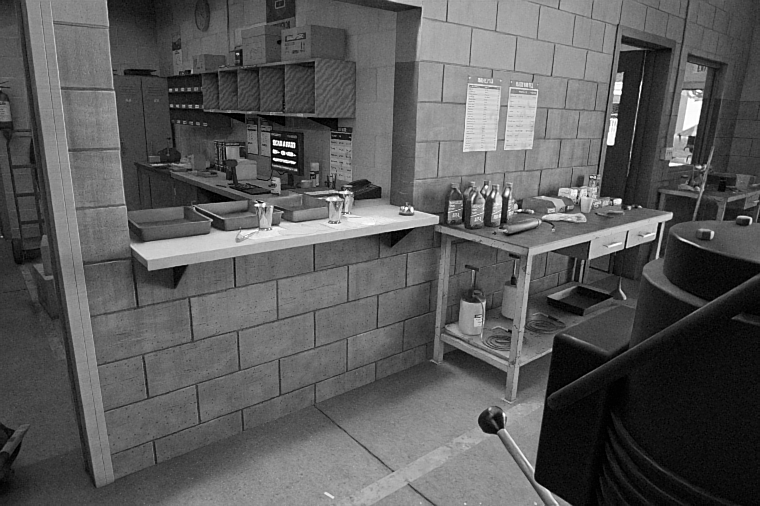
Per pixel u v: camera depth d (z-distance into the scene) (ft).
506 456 7.569
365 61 10.333
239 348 7.585
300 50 10.452
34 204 18.657
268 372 8.015
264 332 7.796
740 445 0.905
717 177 16.777
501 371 10.083
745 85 18.431
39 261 16.020
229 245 6.490
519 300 8.513
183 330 6.957
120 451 6.789
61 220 5.681
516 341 8.691
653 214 11.192
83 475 6.868
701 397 0.945
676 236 1.051
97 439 6.500
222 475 6.992
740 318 0.877
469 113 9.529
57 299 6.225
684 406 0.975
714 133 17.794
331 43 10.446
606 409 1.214
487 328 10.293
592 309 11.223
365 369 9.365
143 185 19.569
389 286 9.259
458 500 6.675
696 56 15.607
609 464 1.236
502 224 9.678
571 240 8.850
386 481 6.987
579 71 11.511
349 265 8.565
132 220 7.425
